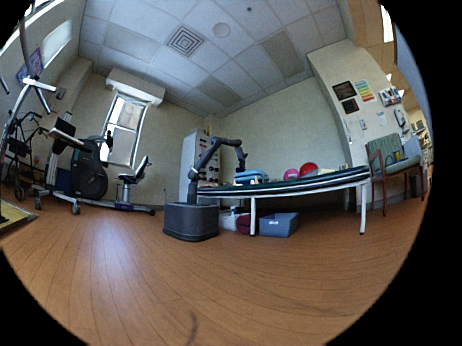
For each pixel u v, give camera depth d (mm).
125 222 1222
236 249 788
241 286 356
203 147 2742
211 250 782
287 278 343
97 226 826
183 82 2986
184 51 2147
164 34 1778
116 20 1289
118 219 1271
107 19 1204
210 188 1617
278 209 2393
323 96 2070
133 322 119
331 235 636
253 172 2222
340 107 1322
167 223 1112
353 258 245
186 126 3943
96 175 1604
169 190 3153
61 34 739
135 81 2660
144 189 2754
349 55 1087
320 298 147
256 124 3347
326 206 1679
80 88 1998
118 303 173
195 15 1464
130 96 3018
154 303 228
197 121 4282
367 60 805
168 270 473
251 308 217
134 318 136
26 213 274
